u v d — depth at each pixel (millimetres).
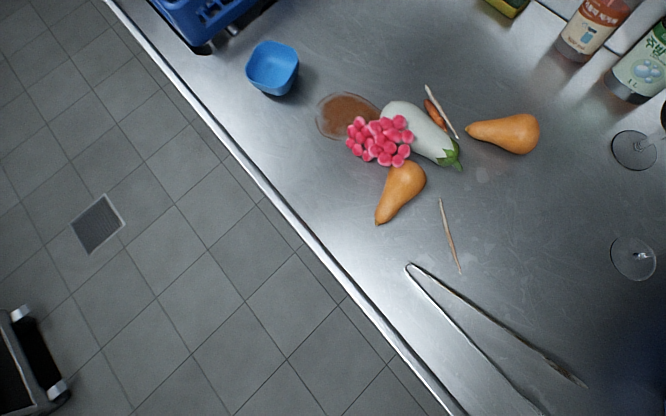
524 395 471
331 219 571
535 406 433
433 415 1211
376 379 1260
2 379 1188
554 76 621
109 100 1748
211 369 1314
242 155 603
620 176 555
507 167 575
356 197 579
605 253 521
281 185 597
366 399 1242
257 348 1325
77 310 1425
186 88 658
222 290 1404
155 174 1595
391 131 513
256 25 713
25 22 1967
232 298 1391
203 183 1562
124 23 722
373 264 542
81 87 1788
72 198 1590
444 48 659
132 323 1391
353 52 673
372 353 1288
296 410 1249
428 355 496
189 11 633
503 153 583
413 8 695
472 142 594
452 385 482
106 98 1754
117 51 1845
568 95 608
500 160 580
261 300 1380
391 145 512
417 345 501
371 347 1295
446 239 546
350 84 650
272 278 1404
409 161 525
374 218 565
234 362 1316
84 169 1633
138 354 1352
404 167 518
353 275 540
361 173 592
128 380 1325
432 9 690
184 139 1642
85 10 1959
